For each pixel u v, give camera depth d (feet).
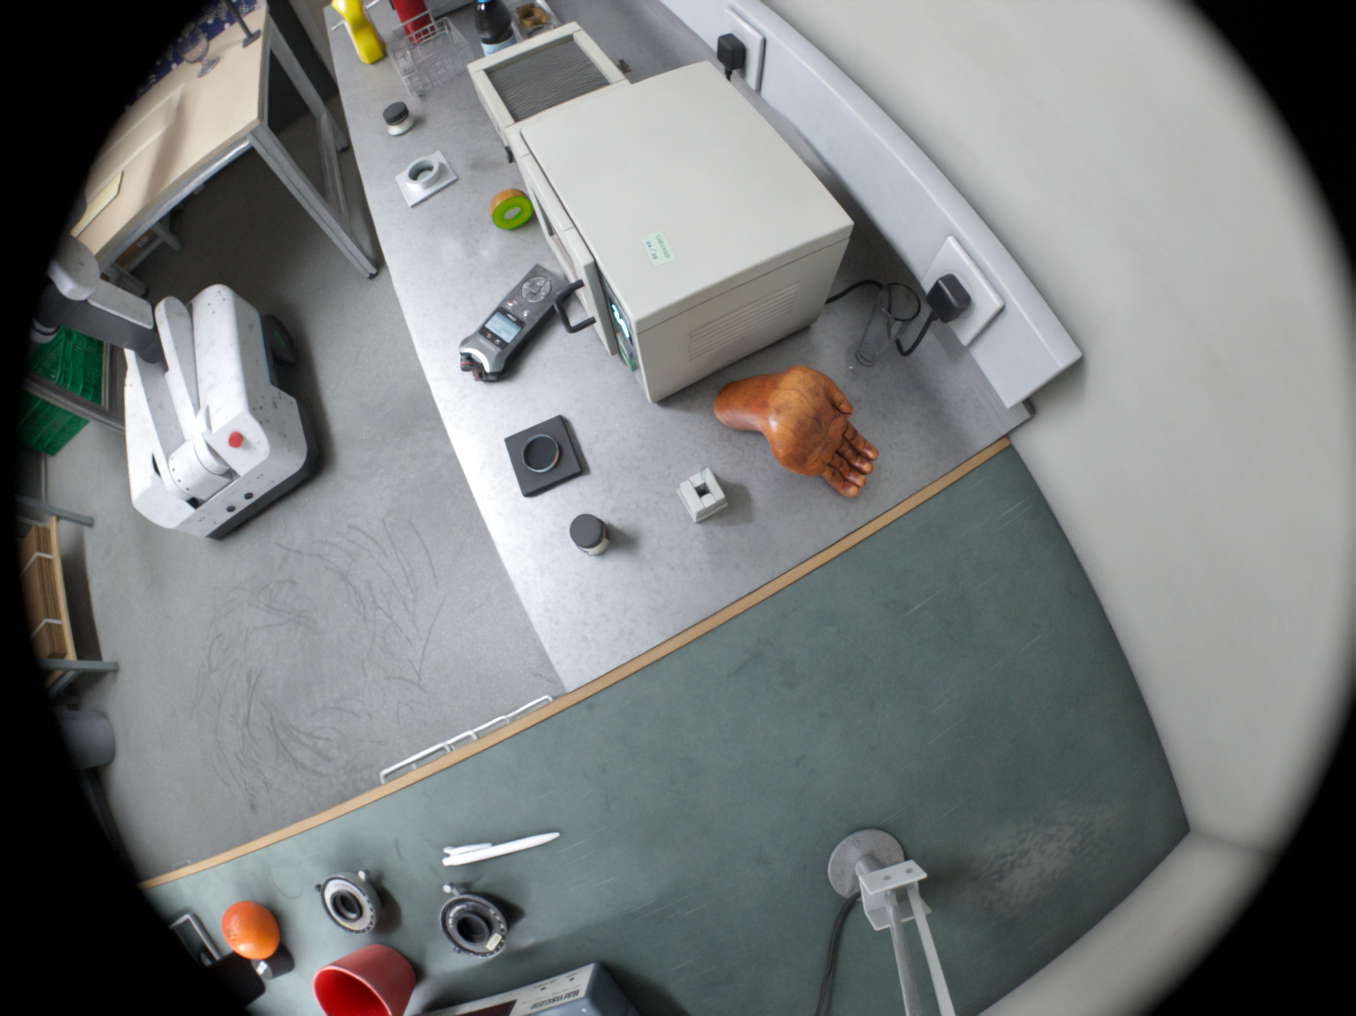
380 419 5.009
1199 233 0.921
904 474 1.999
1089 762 1.744
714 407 2.038
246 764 4.188
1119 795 1.706
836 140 1.826
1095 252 1.256
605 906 1.640
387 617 4.583
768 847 1.698
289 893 1.578
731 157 1.578
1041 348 1.470
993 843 1.684
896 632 1.870
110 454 4.917
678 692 1.821
